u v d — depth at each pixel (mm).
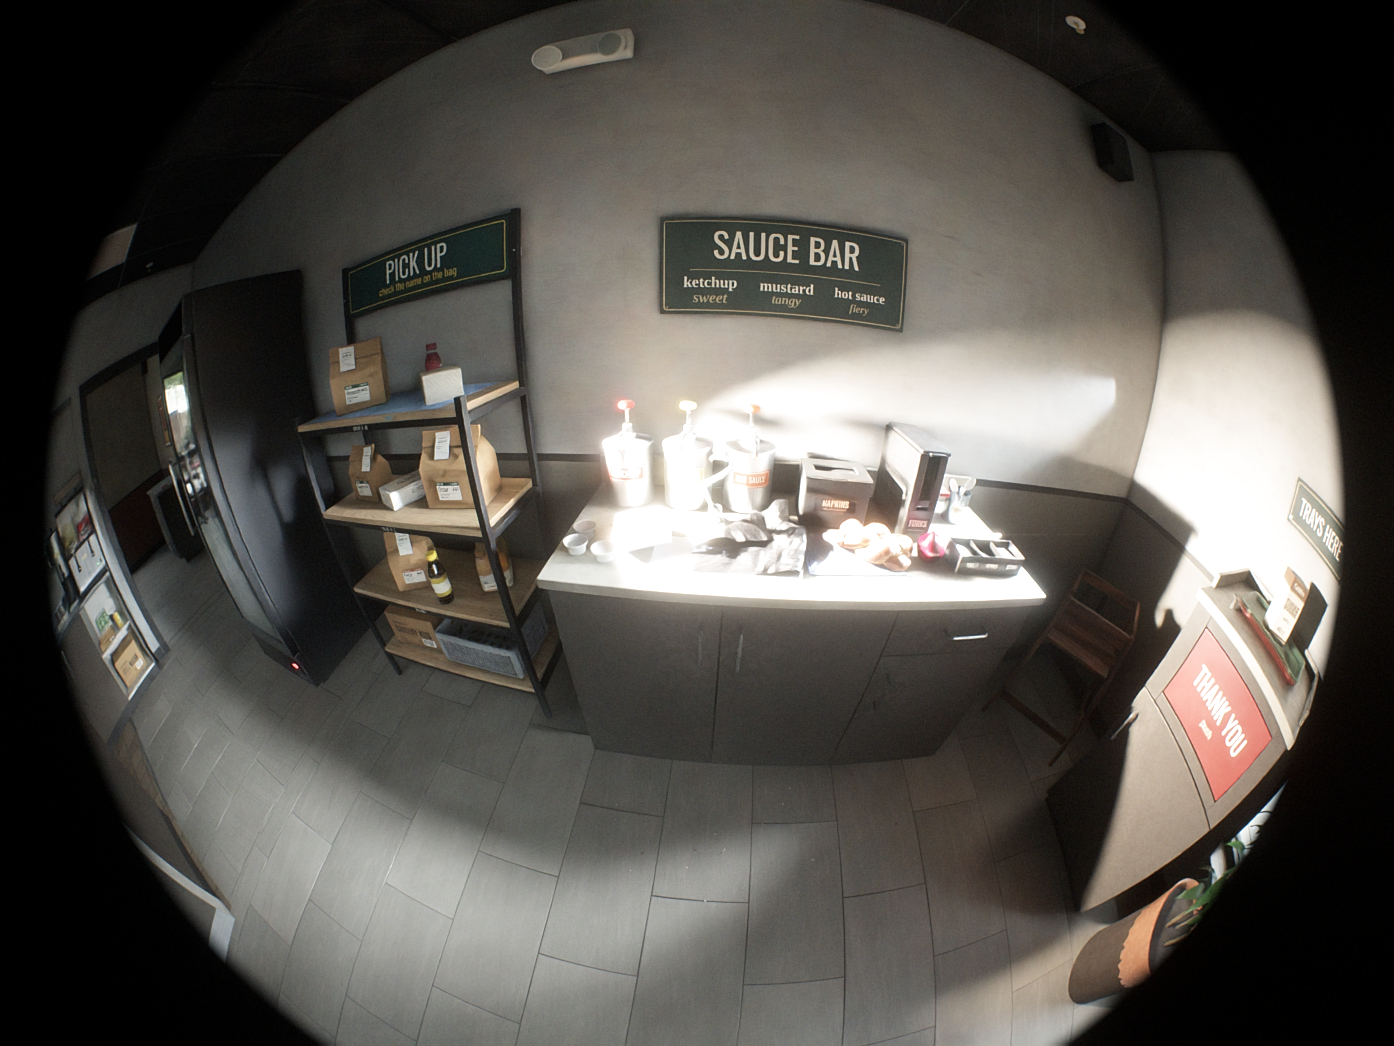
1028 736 1229
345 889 571
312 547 1383
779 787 1247
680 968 642
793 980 578
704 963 659
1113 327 864
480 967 524
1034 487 1228
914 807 1088
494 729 1409
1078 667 1367
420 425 936
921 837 970
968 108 630
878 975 531
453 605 1291
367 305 1099
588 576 914
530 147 871
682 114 811
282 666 1384
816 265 998
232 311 704
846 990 508
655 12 584
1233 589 377
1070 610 1076
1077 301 871
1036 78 427
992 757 1195
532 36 618
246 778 716
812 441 1265
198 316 527
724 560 966
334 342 1207
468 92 729
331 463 1501
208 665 1113
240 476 928
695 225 978
